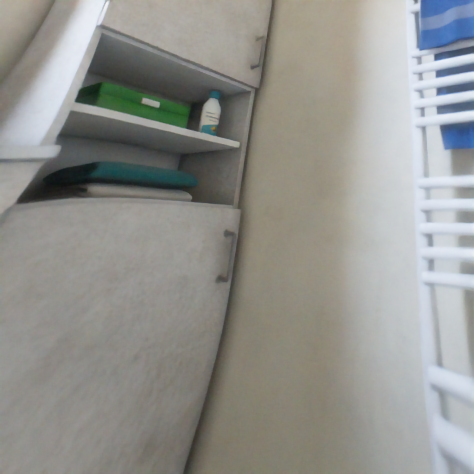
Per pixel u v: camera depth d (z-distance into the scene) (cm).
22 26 104.2
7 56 101.0
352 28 115.6
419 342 73.4
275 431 83.0
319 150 104.0
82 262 75.9
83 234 76.2
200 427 92.5
